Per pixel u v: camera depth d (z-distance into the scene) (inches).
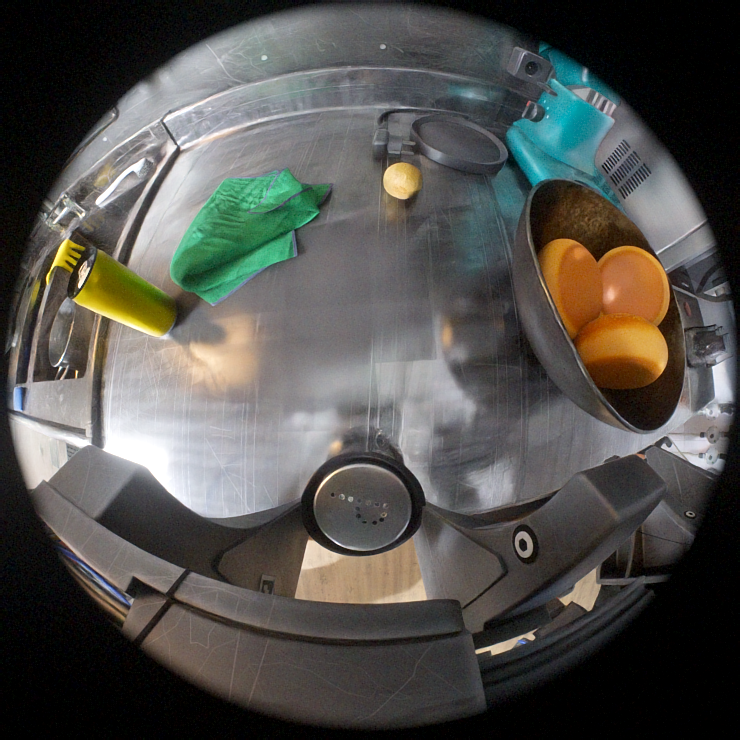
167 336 9.12
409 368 9.01
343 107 12.30
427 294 9.55
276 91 9.90
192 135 11.22
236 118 11.28
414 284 9.62
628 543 2.51
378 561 10.75
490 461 8.42
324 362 9.01
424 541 3.47
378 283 9.56
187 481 8.02
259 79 9.30
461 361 9.09
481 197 10.72
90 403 7.85
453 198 10.61
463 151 10.75
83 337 12.57
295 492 8.14
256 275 9.60
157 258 9.93
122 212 13.84
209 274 9.27
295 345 9.11
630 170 7.82
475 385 8.93
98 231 14.14
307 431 8.56
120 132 7.67
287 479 8.22
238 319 9.27
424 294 9.54
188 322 9.21
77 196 9.94
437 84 10.09
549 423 8.68
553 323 4.84
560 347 4.91
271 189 10.00
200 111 9.36
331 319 9.27
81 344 12.45
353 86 10.49
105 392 8.53
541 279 4.83
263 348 9.04
